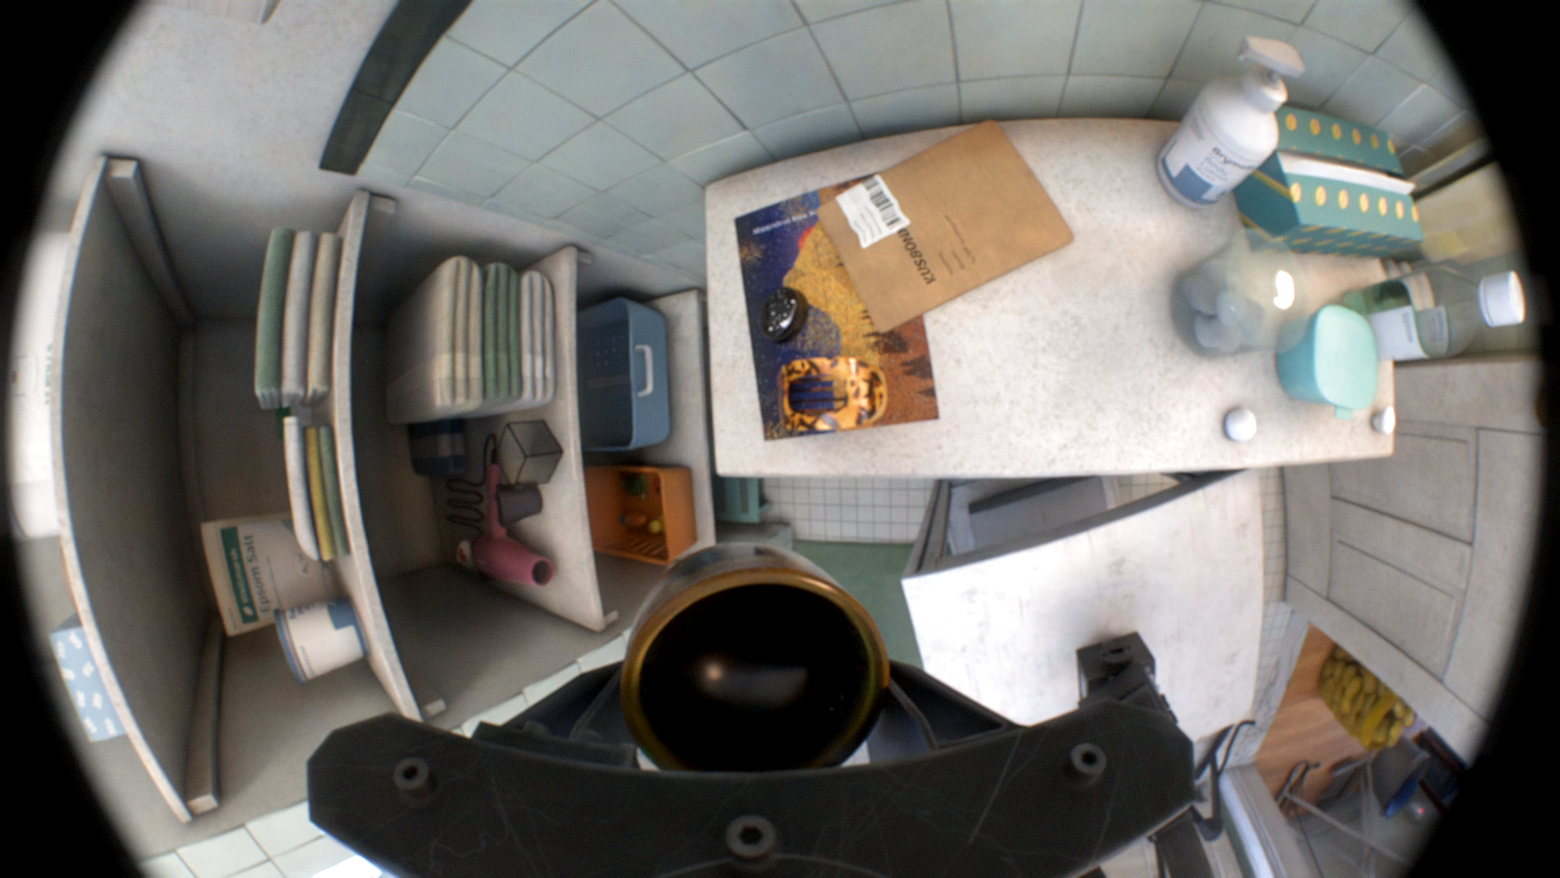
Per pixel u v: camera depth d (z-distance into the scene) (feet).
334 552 0.979
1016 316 1.071
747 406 1.456
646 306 3.039
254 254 0.927
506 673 1.636
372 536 2.504
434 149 0.936
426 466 2.578
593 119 1.047
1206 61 0.482
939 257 1.135
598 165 1.324
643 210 1.762
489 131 0.955
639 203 1.687
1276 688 1.995
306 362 0.953
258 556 1.079
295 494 0.855
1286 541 2.138
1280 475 2.196
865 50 0.839
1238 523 0.961
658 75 0.902
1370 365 0.377
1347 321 0.415
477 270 1.606
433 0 0.404
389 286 1.940
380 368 2.633
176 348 0.848
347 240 0.946
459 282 1.528
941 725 0.270
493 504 2.279
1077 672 1.261
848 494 4.172
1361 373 0.400
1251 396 0.746
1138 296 0.901
